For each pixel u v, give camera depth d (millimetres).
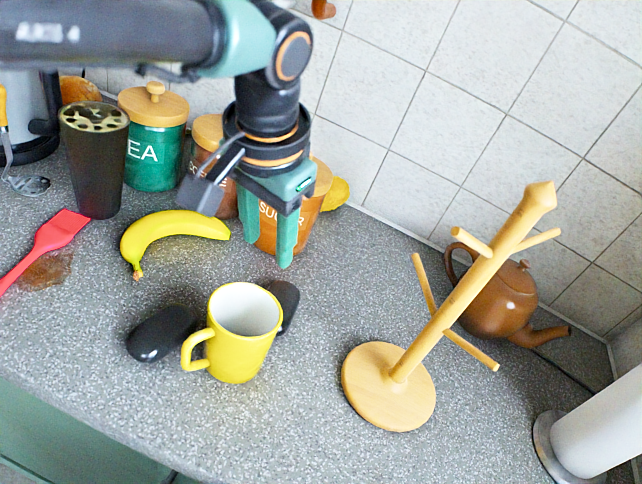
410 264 774
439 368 632
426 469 515
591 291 793
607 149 613
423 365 624
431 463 522
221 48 203
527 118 623
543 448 587
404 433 537
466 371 648
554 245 755
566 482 562
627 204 659
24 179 582
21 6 125
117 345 475
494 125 647
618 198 658
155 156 608
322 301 635
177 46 184
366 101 684
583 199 680
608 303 798
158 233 581
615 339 842
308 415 507
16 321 447
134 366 467
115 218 598
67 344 453
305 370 547
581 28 518
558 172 664
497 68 588
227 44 203
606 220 690
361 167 772
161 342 466
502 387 655
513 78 590
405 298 707
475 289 414
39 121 576
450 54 595
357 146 745
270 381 519
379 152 741
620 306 793
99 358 457
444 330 463
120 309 506
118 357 467
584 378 751
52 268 506
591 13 503
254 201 414
